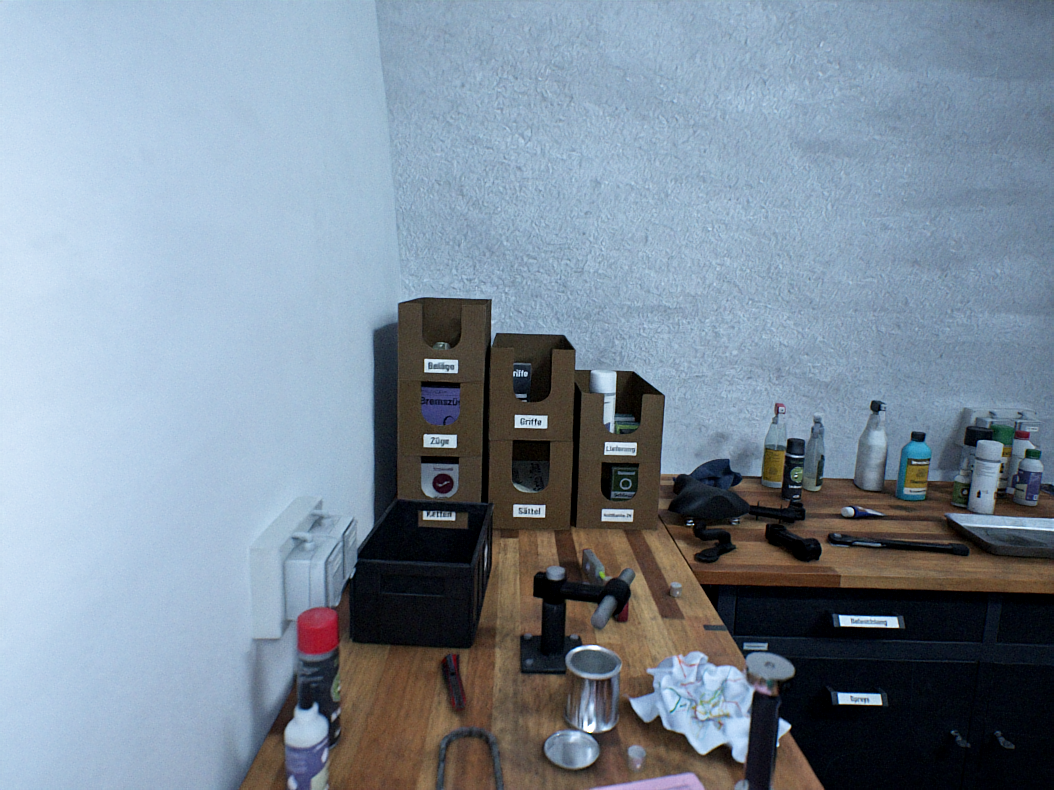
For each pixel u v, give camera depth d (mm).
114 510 567
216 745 782
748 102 1674
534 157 1750
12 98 444
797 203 1840
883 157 1759
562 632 1058
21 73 451
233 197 786
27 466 465
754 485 2012
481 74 1632
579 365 2084
